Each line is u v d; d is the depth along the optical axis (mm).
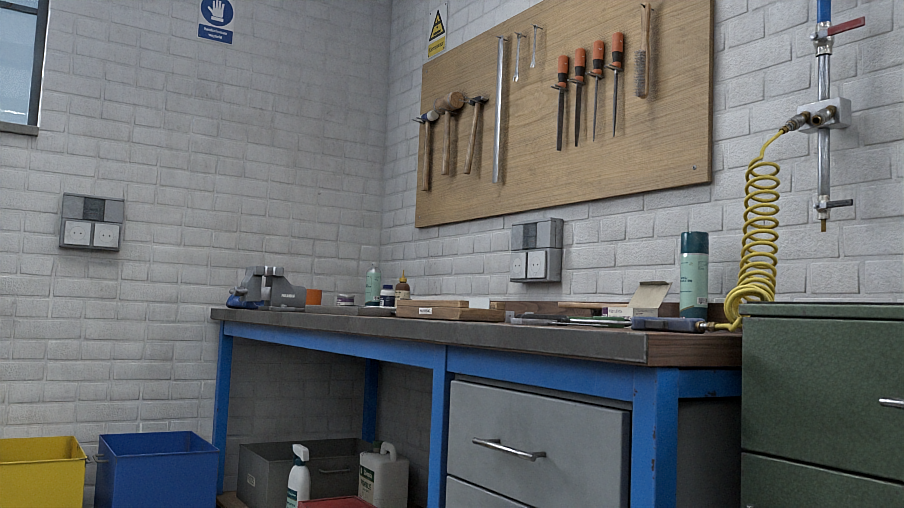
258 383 3098
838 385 916
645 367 1036
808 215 1627
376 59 3467
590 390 1133
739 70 1809
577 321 1245
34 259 2688
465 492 1392
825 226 1517
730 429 1171
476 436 1376
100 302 2797
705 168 1843
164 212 2934
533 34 2502
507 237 2573
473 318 1641
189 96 3010
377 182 3437
